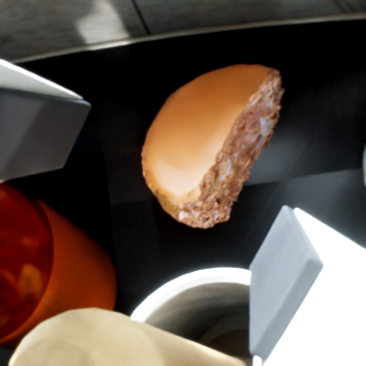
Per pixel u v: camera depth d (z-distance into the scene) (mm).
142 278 268
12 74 53
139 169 290
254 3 287
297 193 263
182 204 234
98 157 299
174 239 271
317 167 266
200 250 265
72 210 291
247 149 257
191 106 257
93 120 309
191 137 247
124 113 306
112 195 288
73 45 329
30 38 320
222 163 242
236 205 269
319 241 52
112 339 52
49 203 297
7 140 55
